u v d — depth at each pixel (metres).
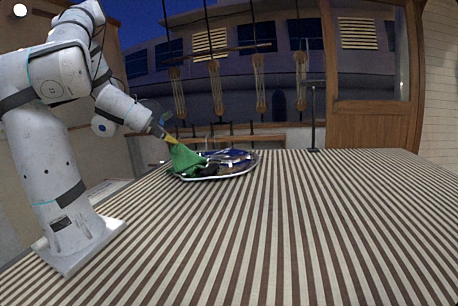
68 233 0.271
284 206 0.436
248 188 0.554
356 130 1.316
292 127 1.643
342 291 0.195
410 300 0.142
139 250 0.318
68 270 0.229
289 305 0.194
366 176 0.525
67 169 0.282
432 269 0.167
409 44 1.009
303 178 0.579
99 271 0.256
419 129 1.212
